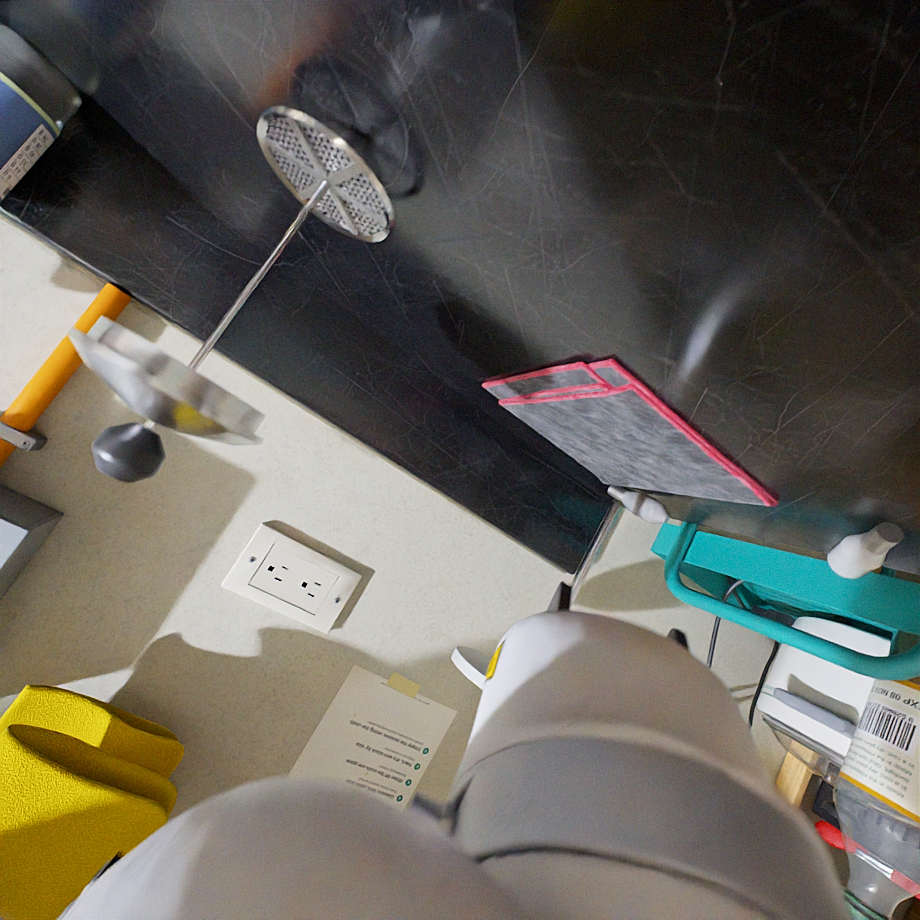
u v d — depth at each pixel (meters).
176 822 0.053
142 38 0.261
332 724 0.523
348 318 0.491
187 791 0.472
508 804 0.085
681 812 0.077
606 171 0.181
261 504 0.486
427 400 0.528
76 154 0.399
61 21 0.288
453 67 0.176
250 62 0.232
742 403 0.270
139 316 0.439
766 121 0.138
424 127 0.210
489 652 0.596
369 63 0.195
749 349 0.227
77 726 0.398
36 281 0.409
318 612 0.505
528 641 0.134
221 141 0.316
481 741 0.107
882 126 0.125
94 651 0.437
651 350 0.270
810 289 0.180
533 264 0.257
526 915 0.060
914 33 0.107
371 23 0.178
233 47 0.229
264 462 0.486
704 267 0.198
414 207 0.268
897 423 0.219
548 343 0.327
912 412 0.209
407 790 0.561
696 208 0.175
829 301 0.181
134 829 0.369
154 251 0.423
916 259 0.151
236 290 0.450
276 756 0.503
